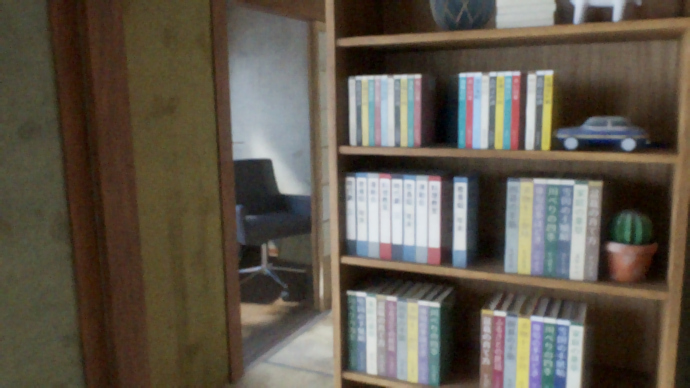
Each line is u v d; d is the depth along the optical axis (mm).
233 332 2869
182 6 2430
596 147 1174
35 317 1895
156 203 2359
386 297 1327
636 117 1290
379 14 1471
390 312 1328
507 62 1385
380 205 1296
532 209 1163
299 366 3052
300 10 3283
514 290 1464
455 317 1542
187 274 2554
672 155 1029
